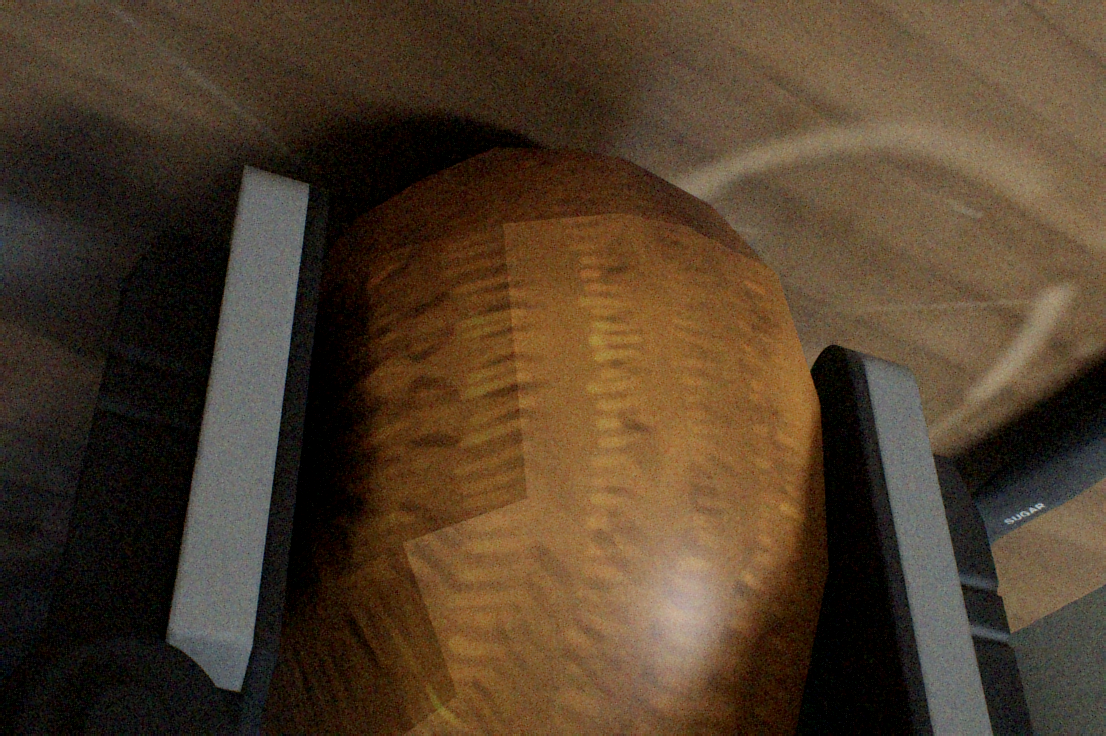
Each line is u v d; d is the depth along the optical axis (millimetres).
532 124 138
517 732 107
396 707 109
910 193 155
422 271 114
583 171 121
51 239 141
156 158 134
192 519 91
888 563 110
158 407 100
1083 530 228
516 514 105
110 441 97
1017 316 177
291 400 99
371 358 112
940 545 113
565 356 109
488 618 105
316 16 124
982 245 164
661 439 108
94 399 162
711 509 109
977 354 182
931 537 113
